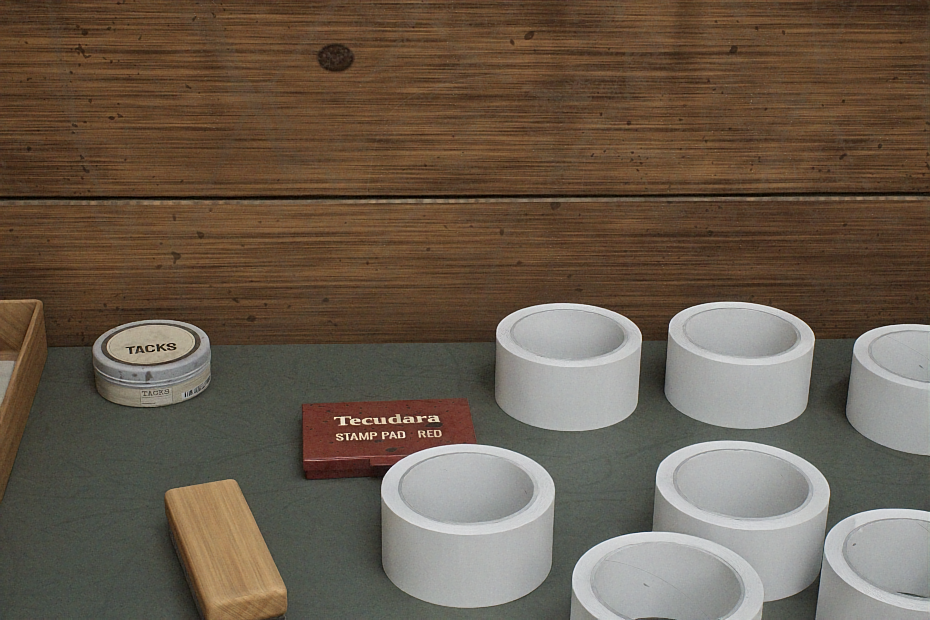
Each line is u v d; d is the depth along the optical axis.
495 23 1.168
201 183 1.209
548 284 1.257
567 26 1.172
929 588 0.944
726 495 1.013
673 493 0.954
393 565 0.947
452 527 0.918
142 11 1.153
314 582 0.953
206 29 1.160
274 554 0.978
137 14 1.153
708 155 1.219
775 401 1.118
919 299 1.279
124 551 0.979
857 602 0.871
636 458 1.086
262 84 1.179
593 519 1.018
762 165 1.224
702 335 1.183
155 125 1.188
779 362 1.106
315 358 1.209
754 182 1.230
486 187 1.221
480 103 1.193
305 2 1.156
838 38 1.186
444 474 0.994
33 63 1.165
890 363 1.159
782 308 1.276
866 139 1.220
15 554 0.974
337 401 1.150
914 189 1.239
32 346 1.141
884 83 1.202
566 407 1.109
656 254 1.251
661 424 1.127
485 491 1.000
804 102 1.205
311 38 1.167
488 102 1.193
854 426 1.125
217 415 1.130
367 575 0.960
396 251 1.240
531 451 1.092
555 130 1.205
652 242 1.247
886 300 1.278
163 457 1.078
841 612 0.884
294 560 0.973
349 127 1.196
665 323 1.276
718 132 1.211
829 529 1.011
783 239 1.251
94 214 1.214
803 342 1.134
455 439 1.072
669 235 1.245
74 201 1.211
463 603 0.931
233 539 0.934
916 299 1.279
